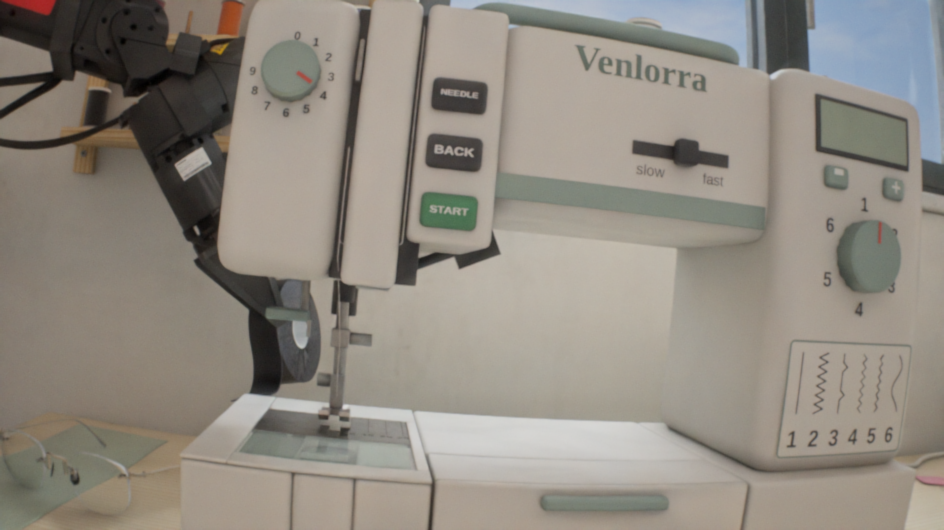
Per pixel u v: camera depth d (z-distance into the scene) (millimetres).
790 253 343
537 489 308
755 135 357
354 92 338
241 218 320
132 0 481
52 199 683
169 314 698
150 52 485
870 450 345
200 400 699
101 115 650
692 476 334
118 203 693
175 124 504
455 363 733
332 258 334
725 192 354
